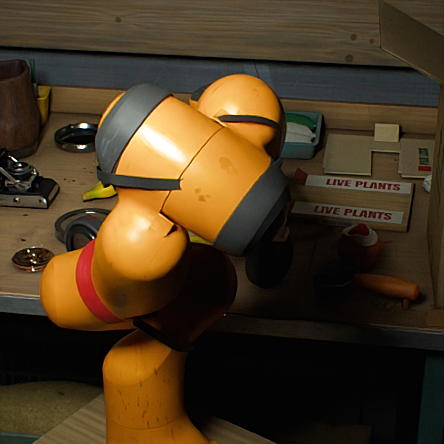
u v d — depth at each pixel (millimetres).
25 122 2200
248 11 2343
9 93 2166
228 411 2399
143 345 1456
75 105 2457
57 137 2315
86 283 1327
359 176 2161
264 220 1099
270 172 1119
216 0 2344
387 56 2339
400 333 1675
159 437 1485
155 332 1407
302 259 1863
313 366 2421
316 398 2375
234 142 1122
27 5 2419
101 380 2540
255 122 1170
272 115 1179
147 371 1436
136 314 1315
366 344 1739
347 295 1758
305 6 2318
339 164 2193
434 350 1721
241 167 1104
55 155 2256
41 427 2382
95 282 1303
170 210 1122
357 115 2358
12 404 2418
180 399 1495
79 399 2411
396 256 1872
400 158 2229
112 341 2484
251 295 1758
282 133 1217
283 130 1219
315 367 2418
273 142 1199
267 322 1705
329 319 1694
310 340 1752
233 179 1097
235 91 1174
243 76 1190
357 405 2370
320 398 2375
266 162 1134
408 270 1829
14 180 2024
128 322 1397
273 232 1123
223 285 1401
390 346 1733
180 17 2374
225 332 1772
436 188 1791
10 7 2428
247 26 2359
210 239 1129
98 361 2516
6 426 2414
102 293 1296
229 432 1694
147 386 1444
